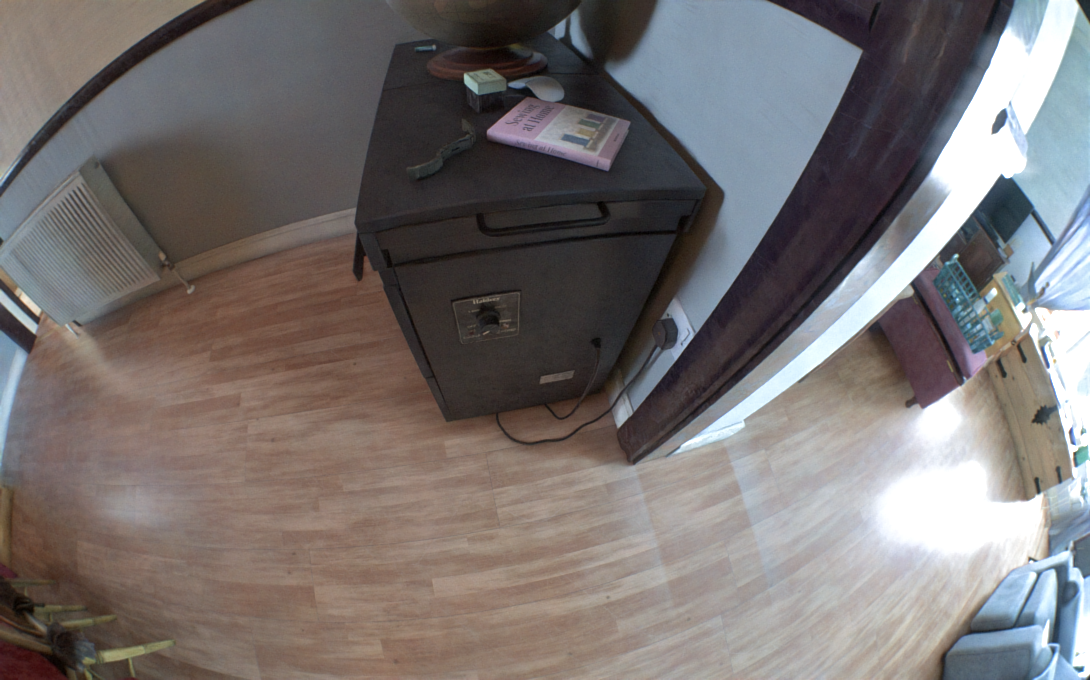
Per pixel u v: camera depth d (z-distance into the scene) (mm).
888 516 773
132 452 793
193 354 1005
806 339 379
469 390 768
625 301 599
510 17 414
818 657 581
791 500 837
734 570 751
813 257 286
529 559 780
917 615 557
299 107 825
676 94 443
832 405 988
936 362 800
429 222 375
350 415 939
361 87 842
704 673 614
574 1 426
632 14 462
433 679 616
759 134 321
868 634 579
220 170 880
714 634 668
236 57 605
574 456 910
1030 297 822
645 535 810
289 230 1183
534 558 782
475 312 534
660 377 702
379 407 956
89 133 476
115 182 678
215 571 671
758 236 374
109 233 715
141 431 837
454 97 506
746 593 716
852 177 210
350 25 669
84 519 612
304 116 856
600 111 492
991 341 572
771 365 431
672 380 610
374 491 842
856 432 935
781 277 332
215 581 656
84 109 402
